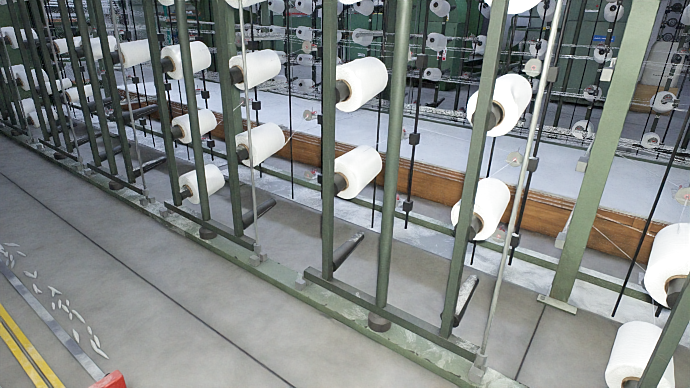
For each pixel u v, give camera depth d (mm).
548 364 1088
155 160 1962
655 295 773
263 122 2646
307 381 1018
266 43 3901
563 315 1273
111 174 1982
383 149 2177
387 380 1028
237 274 1429
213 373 1031
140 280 1379
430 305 1304
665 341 718
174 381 1004
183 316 1222
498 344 1152
